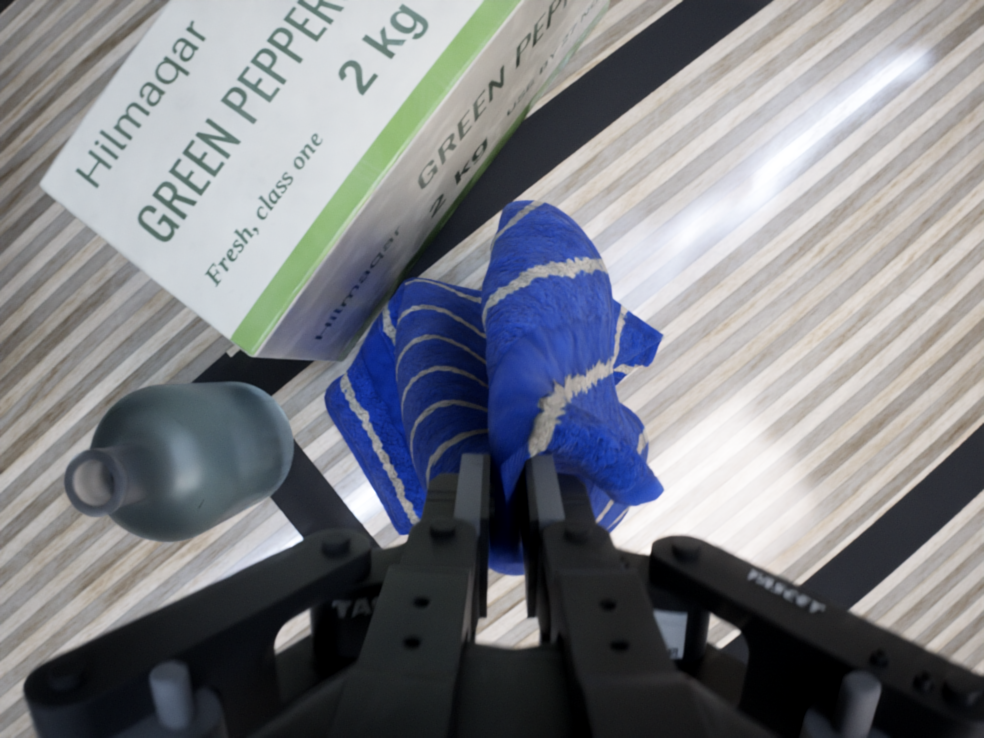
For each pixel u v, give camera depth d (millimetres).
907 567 443
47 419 467
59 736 76
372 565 121
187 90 290
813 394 447
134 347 464
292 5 288
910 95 444
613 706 69
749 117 449
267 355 303
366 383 434
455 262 456
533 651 93
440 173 359
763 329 448
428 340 338
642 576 117
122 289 465
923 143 444
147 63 291
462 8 286
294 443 459
